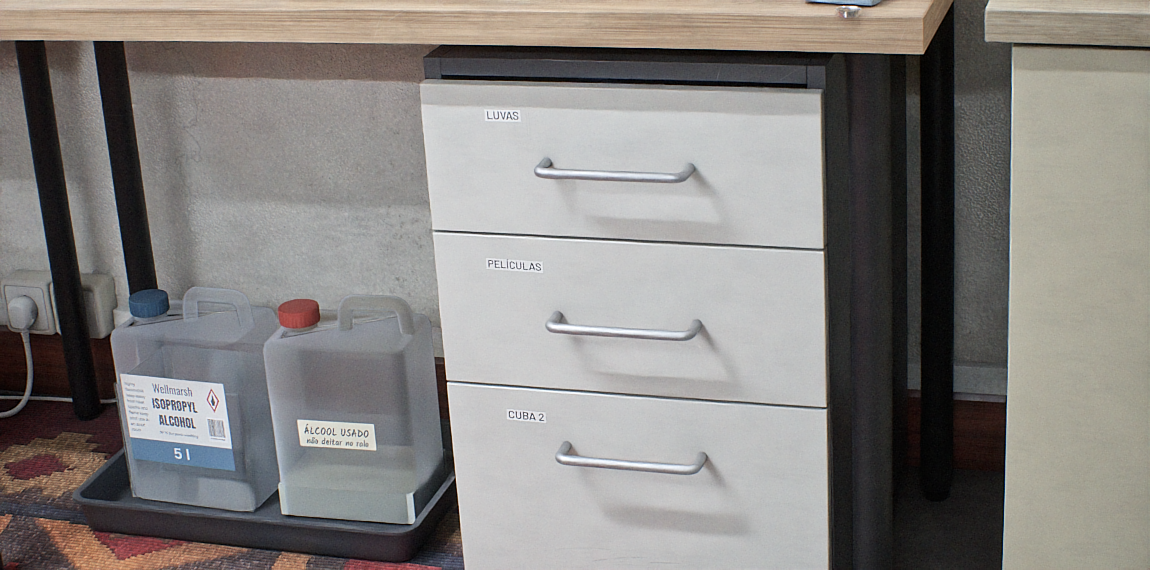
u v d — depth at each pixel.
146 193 2.776
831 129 1.885
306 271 2.740
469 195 1.980
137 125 2.740
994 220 2.414
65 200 2.724
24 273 2.870
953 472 2.526
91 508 2.488
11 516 2.560
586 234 1.956
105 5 1.999
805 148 1.855
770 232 1.896
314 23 1.920
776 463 1.983
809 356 1.930
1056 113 1.694
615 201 1.934
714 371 1.967
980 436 2.505
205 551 2.443
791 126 1.852
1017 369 1.788
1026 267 1.751
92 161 2.785
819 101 1.835
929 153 2.296
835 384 1.975
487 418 2.067
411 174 2.636
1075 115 1.689
